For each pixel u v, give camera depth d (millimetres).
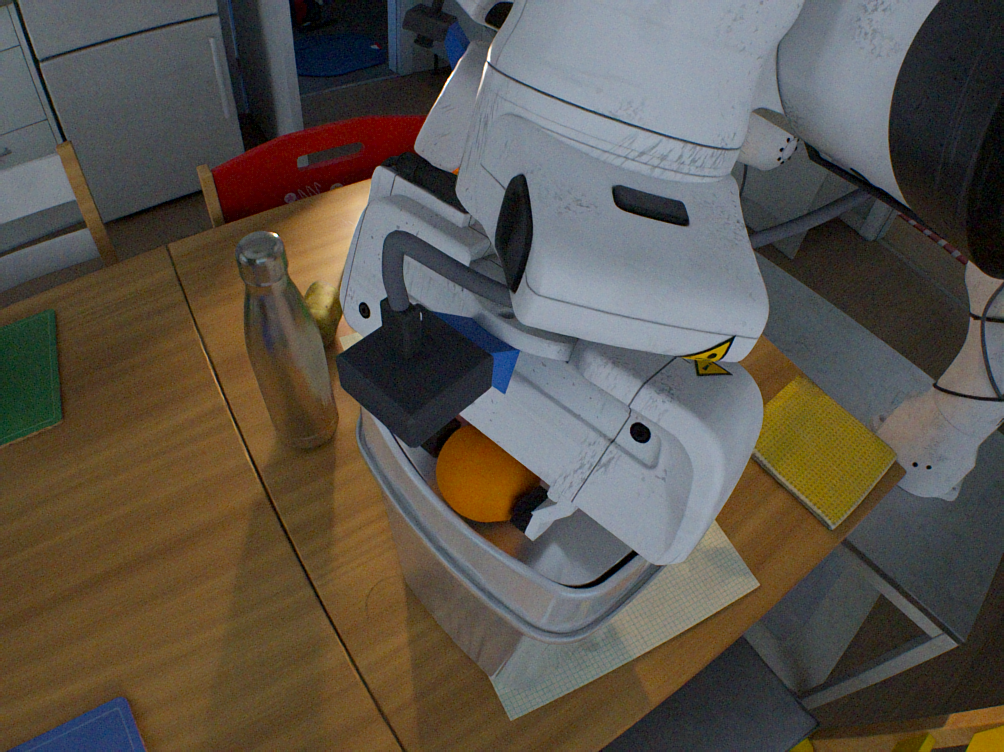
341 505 586
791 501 634
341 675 480
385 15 3578
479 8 365
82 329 697
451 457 284
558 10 147
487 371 189
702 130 155
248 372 680
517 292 145
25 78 1495
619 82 147
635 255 138
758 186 2116
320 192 1005
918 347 1956
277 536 556
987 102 113
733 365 217
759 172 2085
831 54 156
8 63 1431
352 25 3421
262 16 1812
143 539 534
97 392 638
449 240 234
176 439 611
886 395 949
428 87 2856
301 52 3072
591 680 497
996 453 887
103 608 484
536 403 234
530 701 481
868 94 150
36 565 497
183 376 667
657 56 143
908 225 2513
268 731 441
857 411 919
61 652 450
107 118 1688
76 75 1532
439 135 414
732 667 753
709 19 137
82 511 542
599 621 316
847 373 973
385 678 483
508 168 161
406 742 450
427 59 2952
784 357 778
